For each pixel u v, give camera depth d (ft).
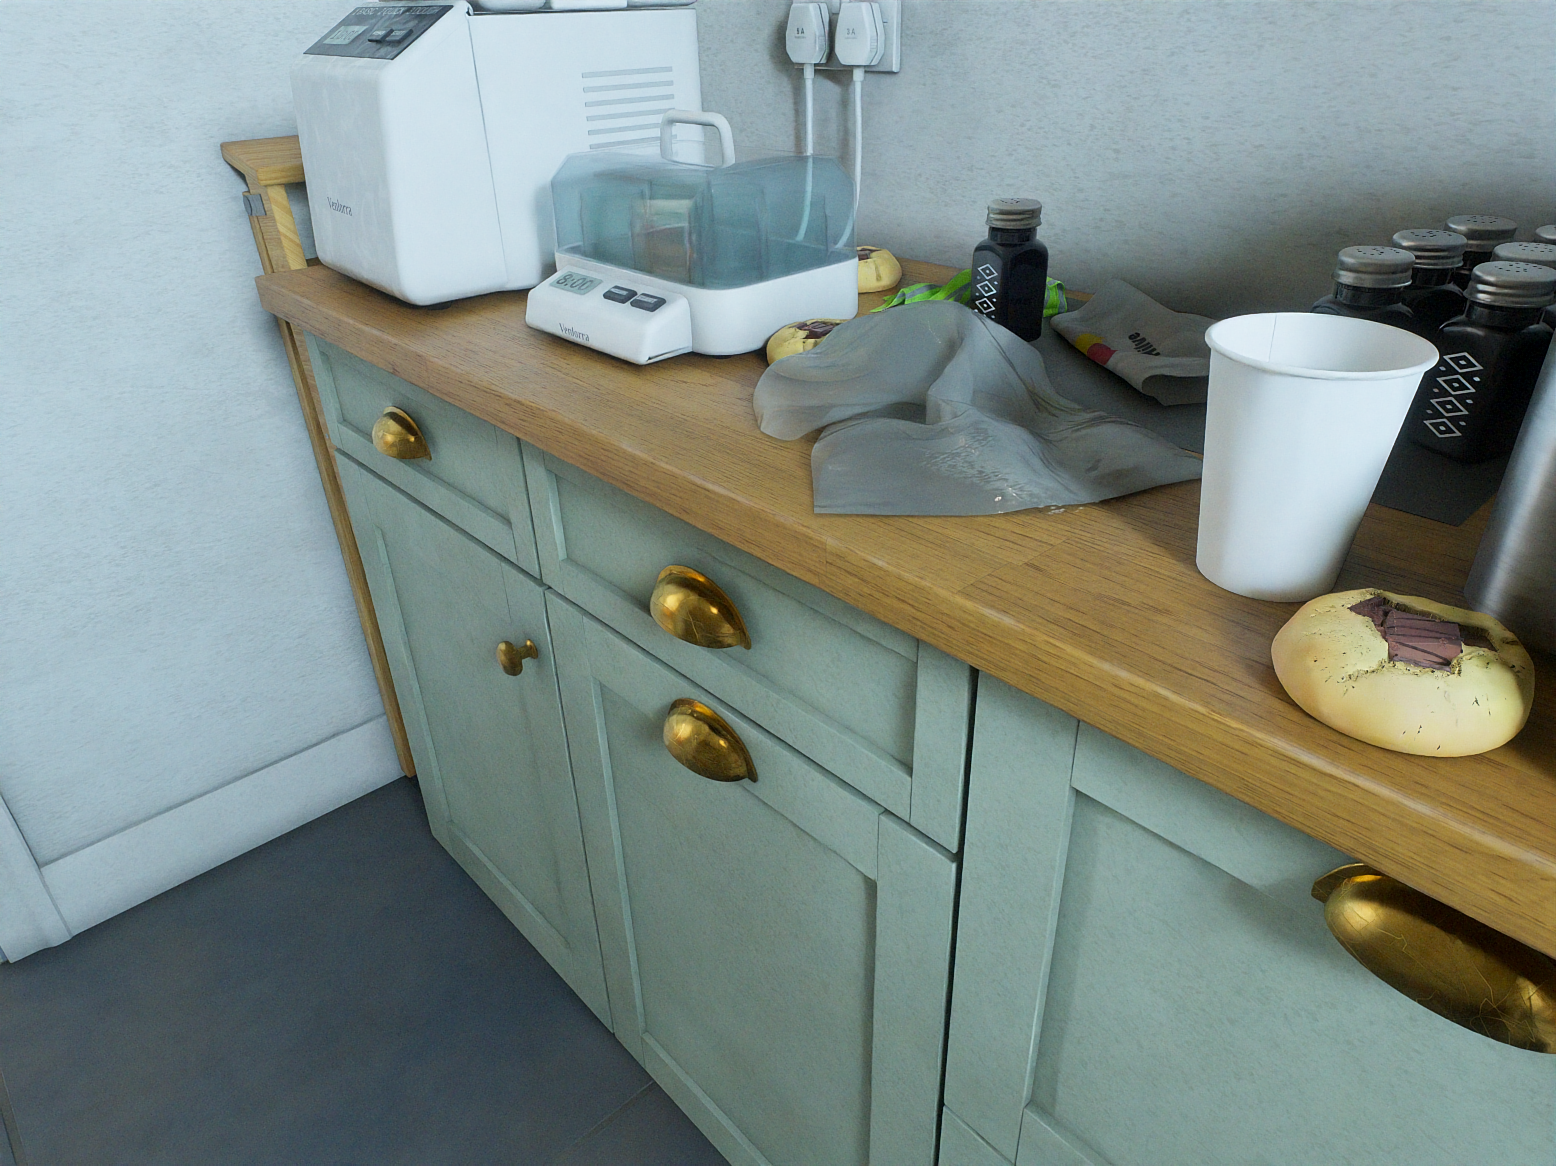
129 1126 4.018
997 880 1.905
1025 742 1.723
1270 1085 1.628
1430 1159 1.459
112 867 4.864
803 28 3.470
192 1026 4.404
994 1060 2.117
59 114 3.813
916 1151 2.495
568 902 3.763
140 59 3.918
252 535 4.818
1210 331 1.493
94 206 3.979
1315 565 1.502
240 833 5.246
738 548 2.149
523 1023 4.375
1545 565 1.310
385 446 3.242
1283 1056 1.588
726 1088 3.332
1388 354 1.497
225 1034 4.365
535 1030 4.344
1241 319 1.555
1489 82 2.257
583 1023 4.367
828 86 3.608
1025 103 3.080
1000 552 1.699
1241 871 1.491
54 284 3.979
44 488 4.190
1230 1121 1.720
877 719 2.046
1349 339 1.541
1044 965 1.899
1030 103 3.068
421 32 2.792
